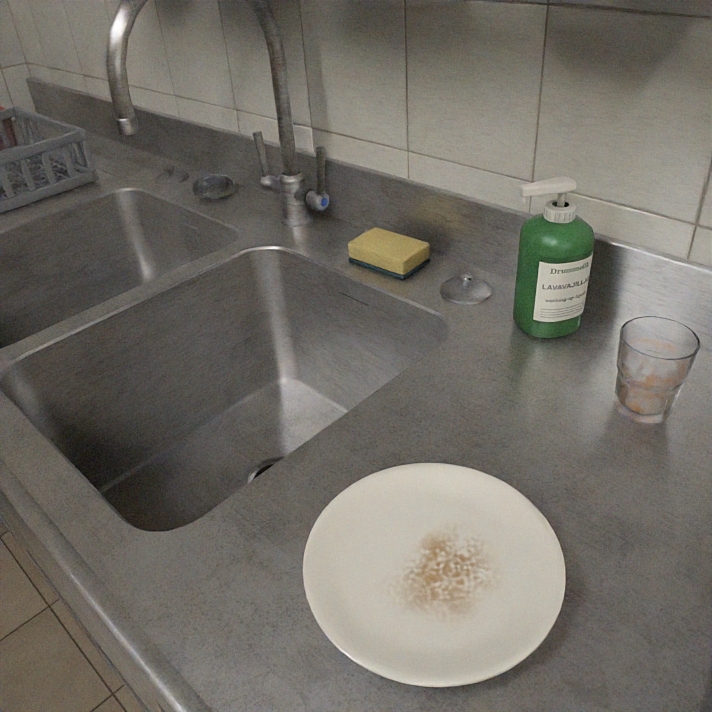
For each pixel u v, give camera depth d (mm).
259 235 1021
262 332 1060
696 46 593
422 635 447
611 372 692
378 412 660
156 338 915
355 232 1011
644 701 411
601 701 413
